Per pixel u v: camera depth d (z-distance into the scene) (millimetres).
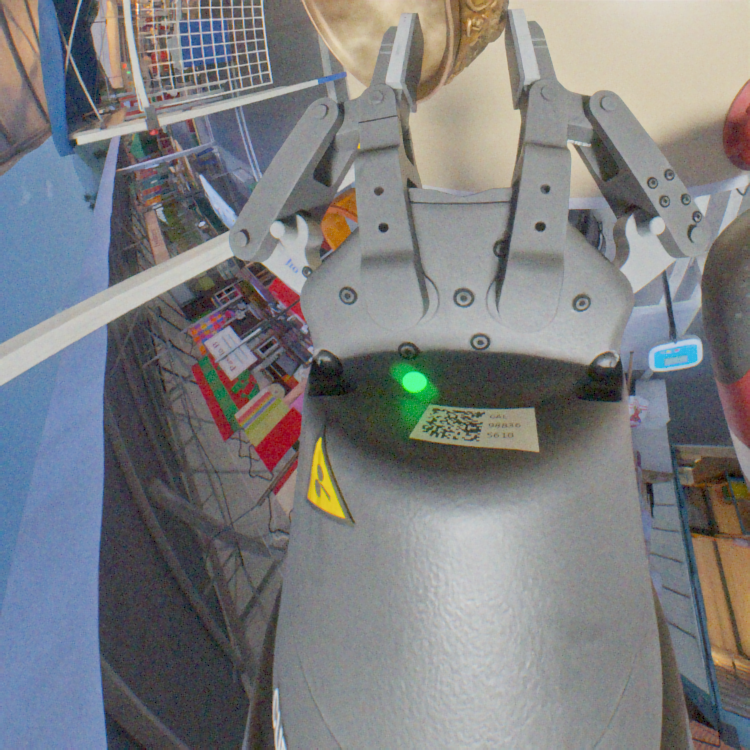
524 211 50
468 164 522
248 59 2572
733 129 306
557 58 445
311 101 2064
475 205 57
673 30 364
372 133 71
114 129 346
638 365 889
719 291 79
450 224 54
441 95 538
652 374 798
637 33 389
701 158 338
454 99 527
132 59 456
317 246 56
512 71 101
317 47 1975
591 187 423
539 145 65
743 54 308
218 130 3515
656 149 60
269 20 2292
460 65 94
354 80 635
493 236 51
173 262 245
